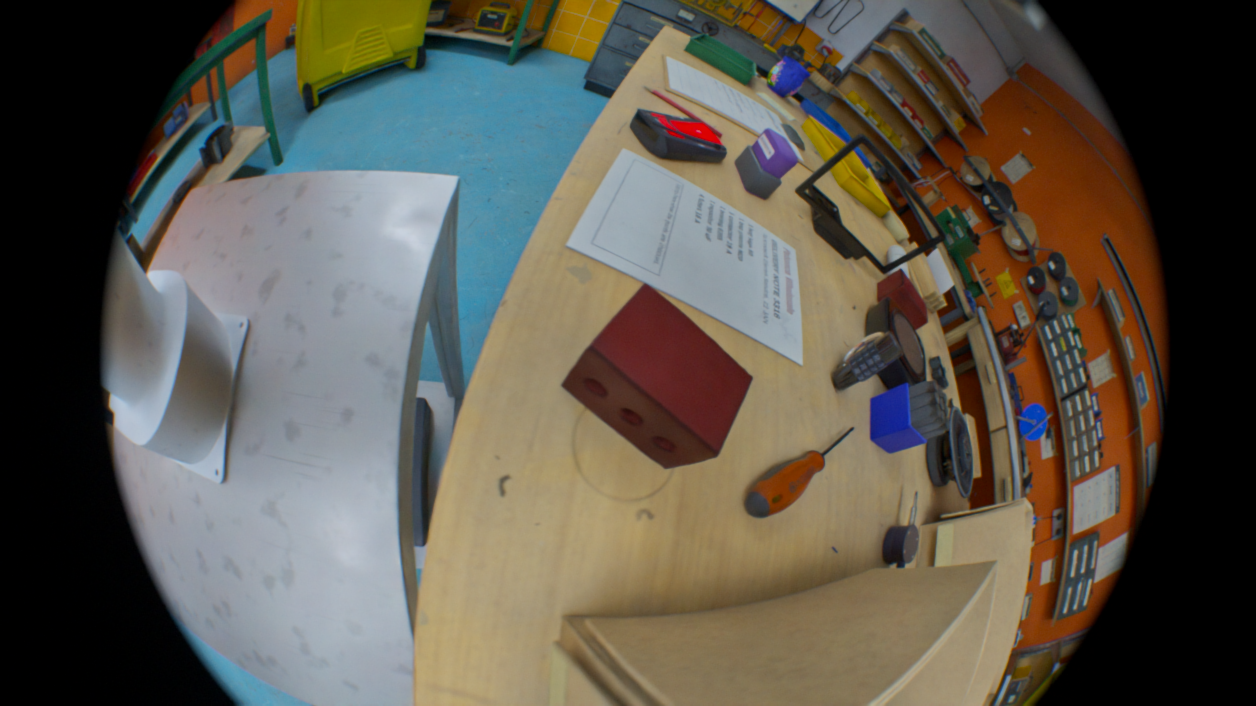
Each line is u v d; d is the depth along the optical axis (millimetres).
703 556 179
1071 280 705
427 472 674
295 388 155
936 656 97
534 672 116
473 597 124
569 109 1696
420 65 1341
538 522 153
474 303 1048
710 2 1265
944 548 229
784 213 380
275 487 123
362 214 219
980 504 1146
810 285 336
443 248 286
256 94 747
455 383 688
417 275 225
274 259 168
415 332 214
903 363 302
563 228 230
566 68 1946
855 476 258
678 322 170
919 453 331
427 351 927
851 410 288
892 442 275
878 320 334
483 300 1065
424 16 1012
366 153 1052
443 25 1461
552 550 150
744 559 187
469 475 149
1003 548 157
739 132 445
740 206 338
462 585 124
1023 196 1080
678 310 172
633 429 175
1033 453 896
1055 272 828
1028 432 775
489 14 1401
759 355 259
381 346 196
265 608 75
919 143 1985
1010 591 117
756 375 250
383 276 213
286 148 848
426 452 672
